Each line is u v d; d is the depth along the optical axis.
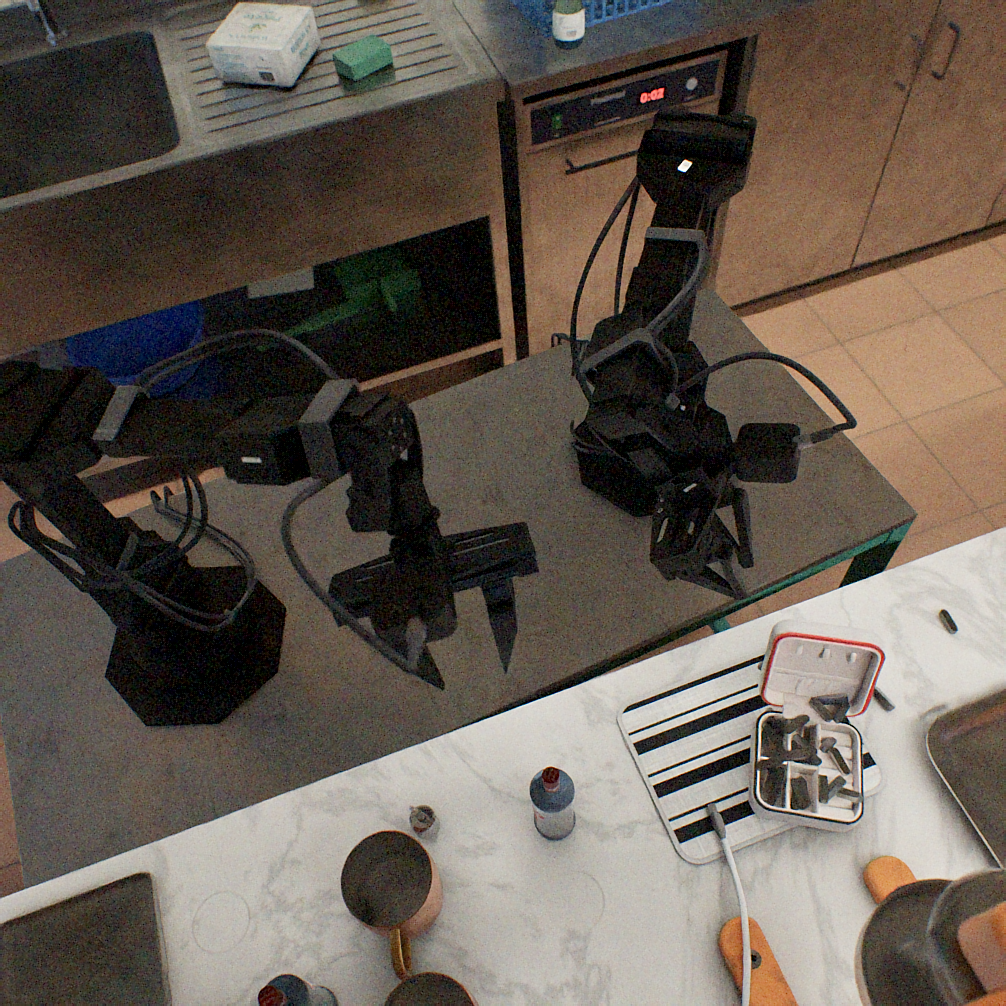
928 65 1.964
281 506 1.167
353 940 0.819
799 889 0.817
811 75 1.876
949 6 1.858
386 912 0.826
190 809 0.950
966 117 2.133
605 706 0.929
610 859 0.843
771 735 0.875
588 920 0.815
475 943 0.811
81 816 0.954
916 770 0.869
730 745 0.893
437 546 0.604
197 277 1.769
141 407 0.660
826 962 0.782
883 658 0.817
